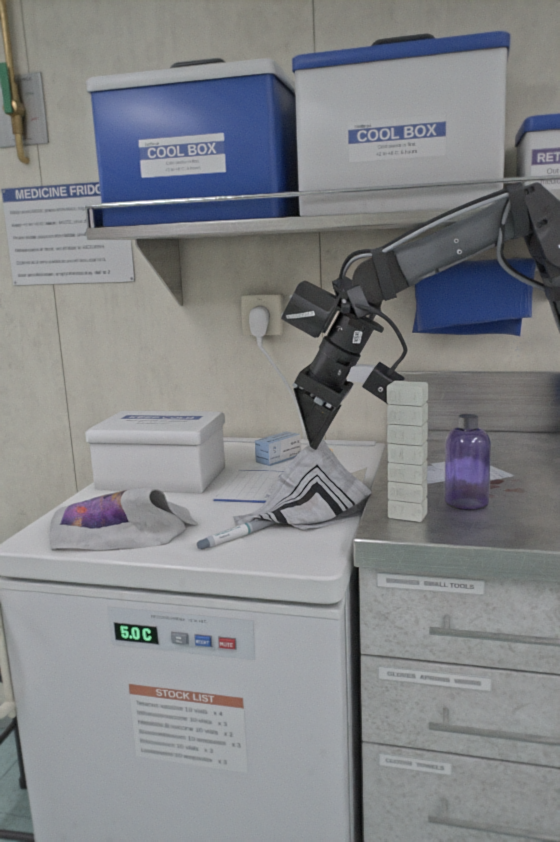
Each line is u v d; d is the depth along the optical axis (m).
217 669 0.936
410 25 1.251
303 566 0.891
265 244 1.408
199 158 1.150
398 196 1.087
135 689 0.976
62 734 1.030
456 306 1.263
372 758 0.989
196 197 1.167
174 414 1.277
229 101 1.118
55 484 1.668
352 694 1.000
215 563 0.911
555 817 0.940
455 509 0.979
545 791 0.935
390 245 0.924
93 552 0.961
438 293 1.267
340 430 1.461
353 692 1.010
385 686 0.957
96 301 1.529
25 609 0.992
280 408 1.482
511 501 1.000
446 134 1.049
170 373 1.526
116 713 0.996
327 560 0.905
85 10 1.387
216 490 1.188
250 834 0.987
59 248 1.518
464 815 0.974
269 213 1.145
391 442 0.930
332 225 1.103
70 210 1.491
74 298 1.541
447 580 0.897
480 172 1.049
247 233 1.241
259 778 0.961
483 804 0.962
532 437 1.315
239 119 1.121
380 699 0.964
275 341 1.451
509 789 0.947
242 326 1.422
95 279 1.514
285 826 0.969
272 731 0.937
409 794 0.988
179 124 1.145
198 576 0.902
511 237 0.913
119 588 0.951
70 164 1.470
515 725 0.923
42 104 1.448
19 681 1.026
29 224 1.522
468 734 0.898
